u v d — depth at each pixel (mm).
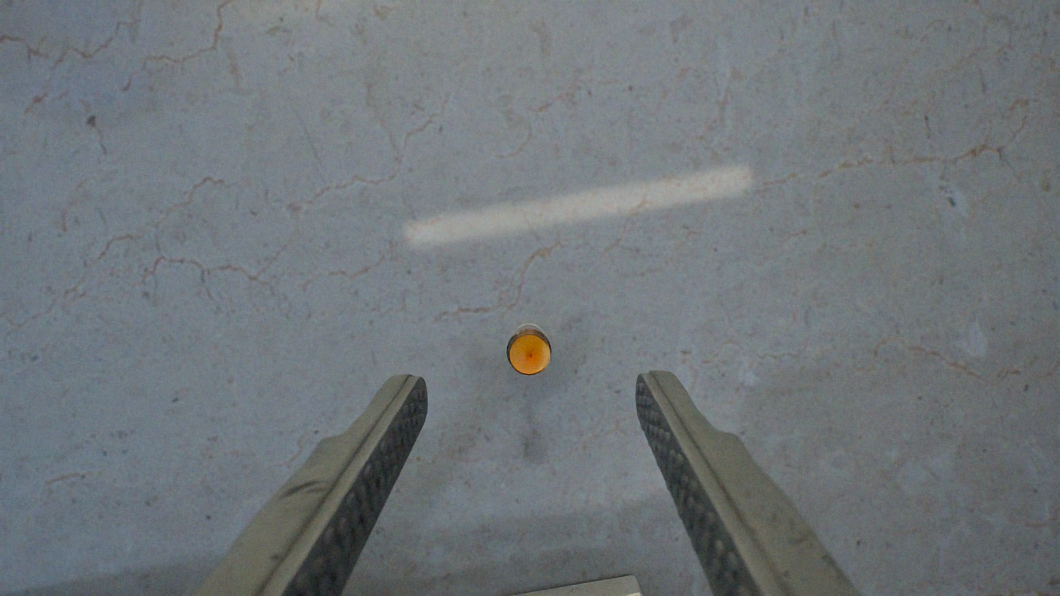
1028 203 206
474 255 206
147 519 207
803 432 207
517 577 208
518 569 208
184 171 205
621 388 207
